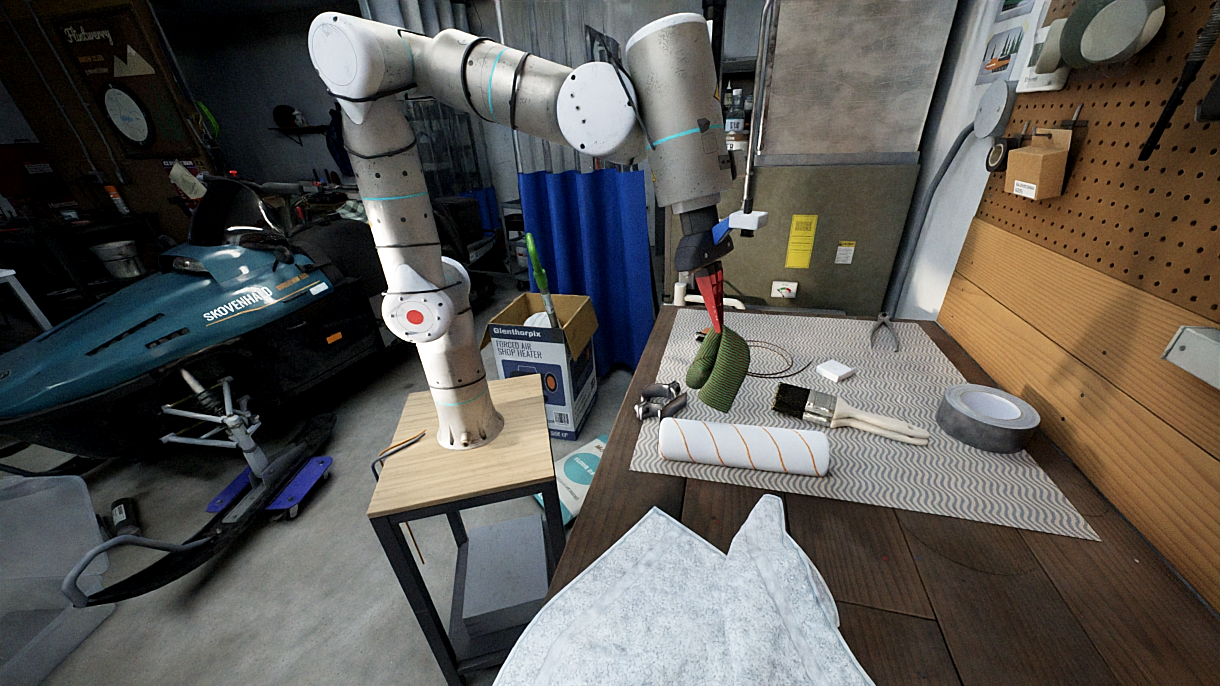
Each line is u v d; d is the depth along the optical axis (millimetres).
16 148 4781
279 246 1815
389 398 2538
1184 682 397
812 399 744
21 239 3292
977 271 924
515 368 2001
